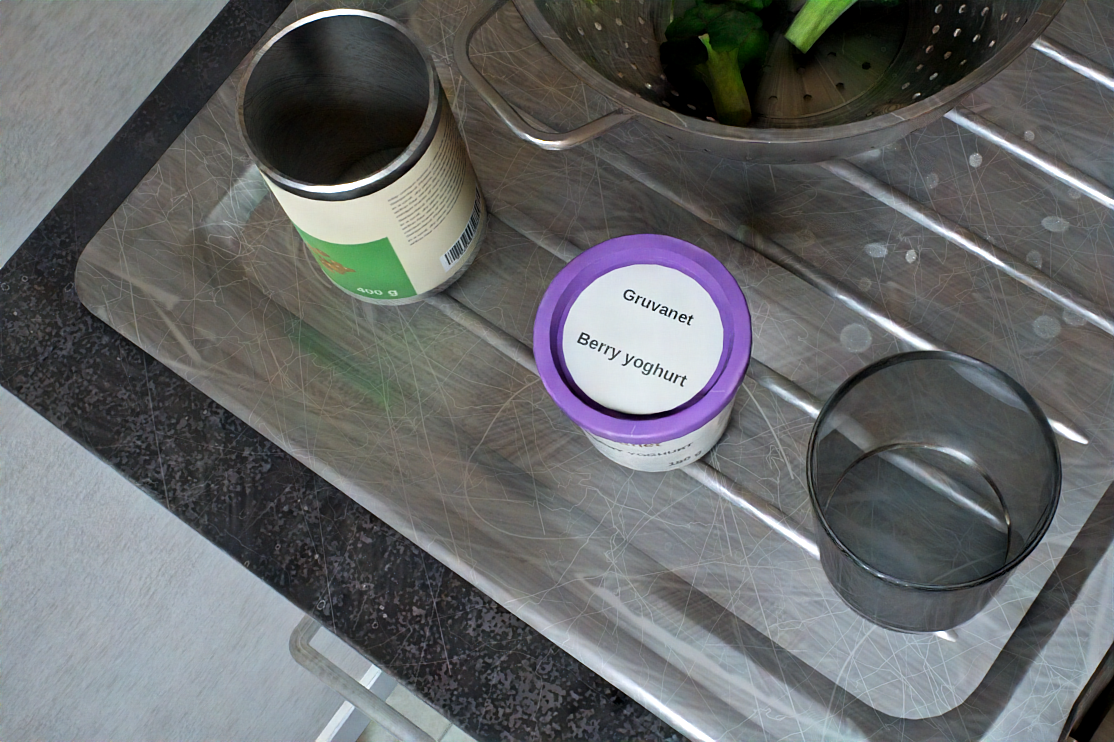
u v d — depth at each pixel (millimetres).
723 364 595
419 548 651
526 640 634
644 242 608
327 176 698
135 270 703
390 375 680
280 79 629
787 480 647
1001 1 645
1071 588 615
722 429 639
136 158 723
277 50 616
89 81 730
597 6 674
